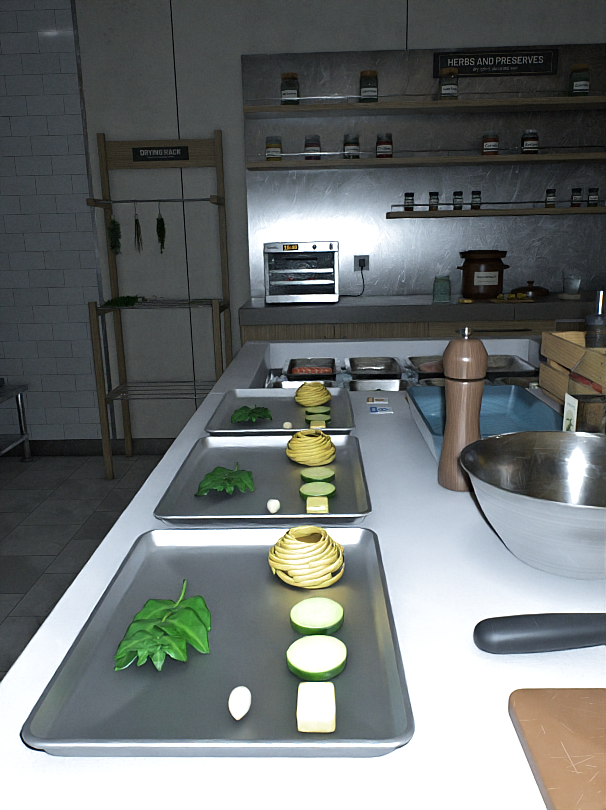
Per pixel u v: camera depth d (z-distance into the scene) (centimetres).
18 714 44.1
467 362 76.6
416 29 334.6
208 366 380.5
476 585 59.1
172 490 78.9
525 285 363.4
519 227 355.9
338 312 311.3
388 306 310.0
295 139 347.9
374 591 57.3
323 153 332.0
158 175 355.3
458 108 329.7
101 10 336.3
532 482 72.1
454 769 38.7
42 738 39.1
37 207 361.1
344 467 89.6
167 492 77.4
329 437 93.7
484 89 339.6
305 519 70.9
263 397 130.7
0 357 382.4
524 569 61.7
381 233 358.6
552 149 345.8
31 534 289.1
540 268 360.9
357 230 358.5
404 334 315.0
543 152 346.3
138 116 348.3
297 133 347.2
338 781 38.0
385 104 325.3
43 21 338.2
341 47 337.6
